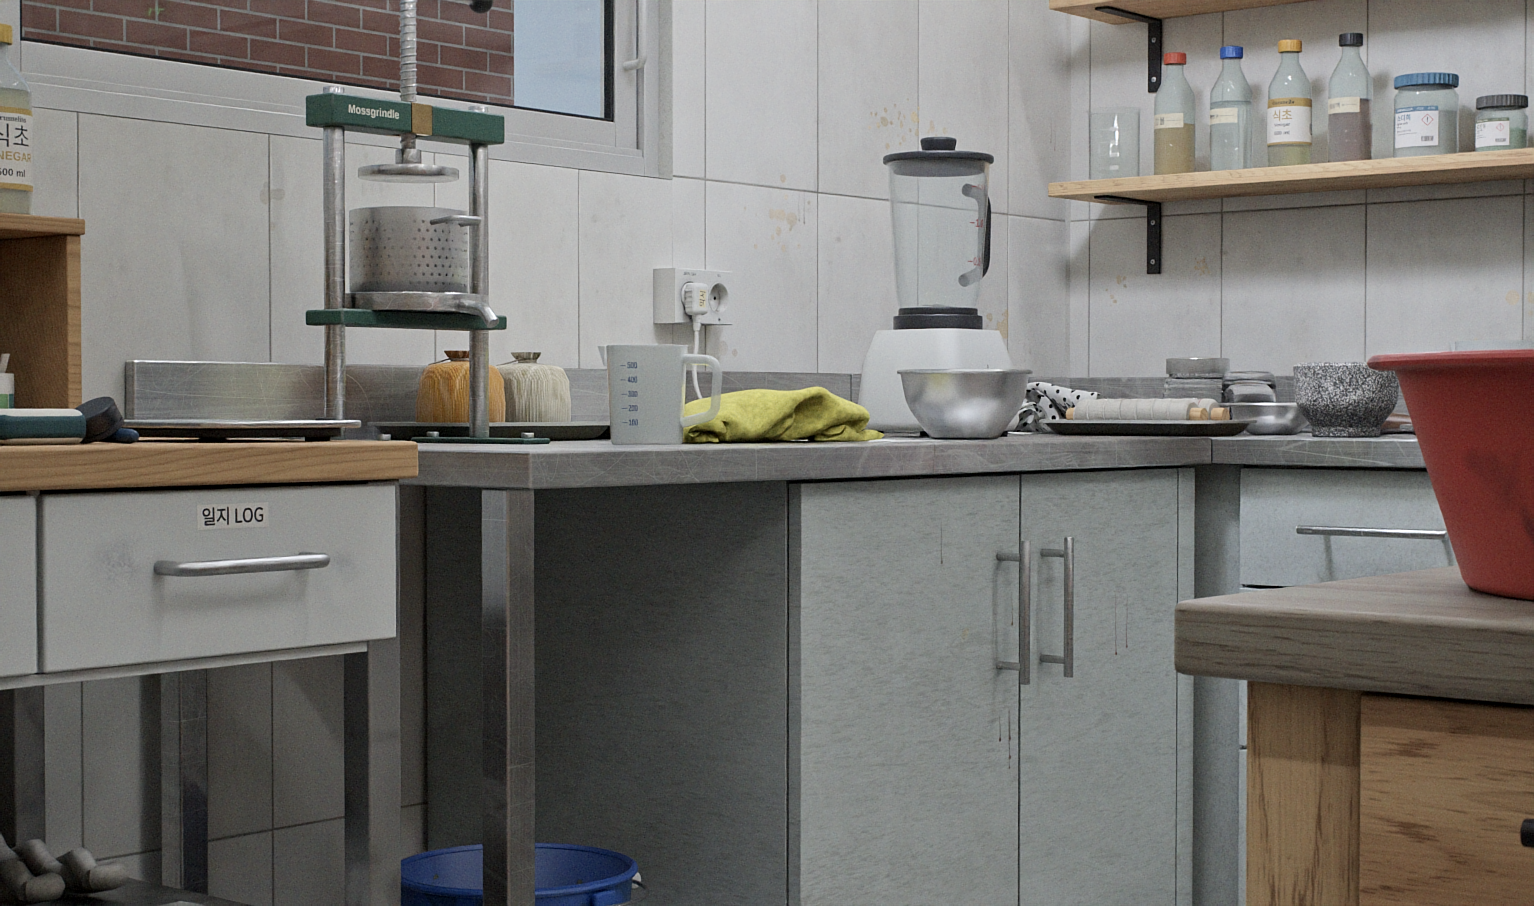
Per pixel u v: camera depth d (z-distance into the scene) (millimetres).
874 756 2531
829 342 3419
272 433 1927
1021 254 3810
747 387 3248
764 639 2459
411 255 2367
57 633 1731
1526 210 3409
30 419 1764
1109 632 2907
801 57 3357
